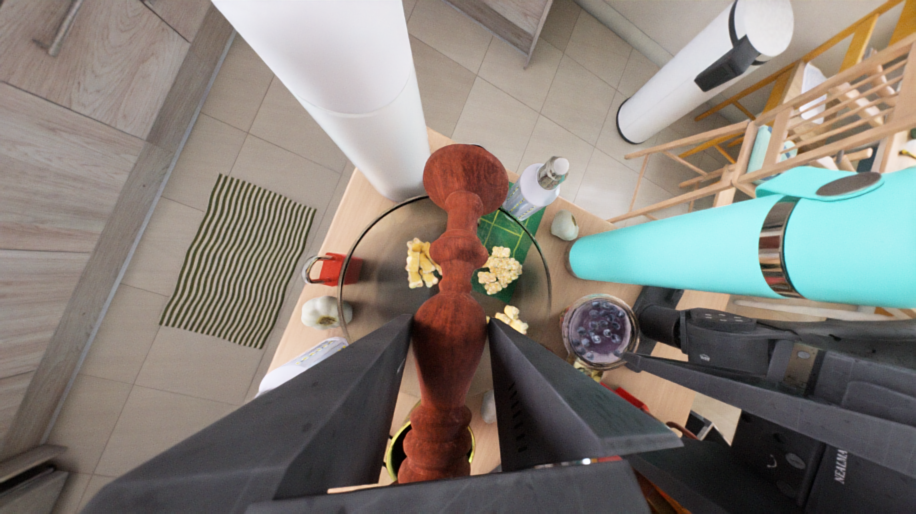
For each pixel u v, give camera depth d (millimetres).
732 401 79
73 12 552
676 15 1164
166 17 712
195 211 927
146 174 842
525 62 1169
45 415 833
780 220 112
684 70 965
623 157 1371
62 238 685
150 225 898
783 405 72
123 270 882
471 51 1144
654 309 323
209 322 947
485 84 1168
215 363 965
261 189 964
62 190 654
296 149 996
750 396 77
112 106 680
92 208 718
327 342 246
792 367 101
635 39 1311
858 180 93
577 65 1277
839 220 94
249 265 971
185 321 928
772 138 774
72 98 614
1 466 766
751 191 859
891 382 79
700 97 1003
